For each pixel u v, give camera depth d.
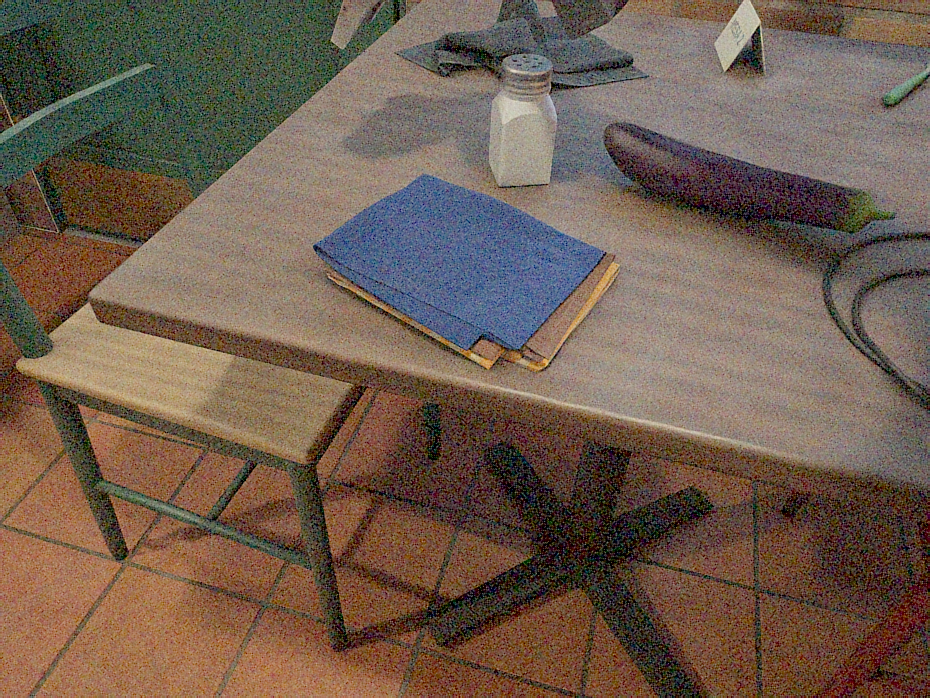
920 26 1.039
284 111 1.456
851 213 0.520
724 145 0.665
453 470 1.314
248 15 1.341
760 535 1.228
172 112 0.986
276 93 1.433
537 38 0.832
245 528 1.211
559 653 1.066
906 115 0.726
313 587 1.134
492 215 0.517
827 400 0.421
